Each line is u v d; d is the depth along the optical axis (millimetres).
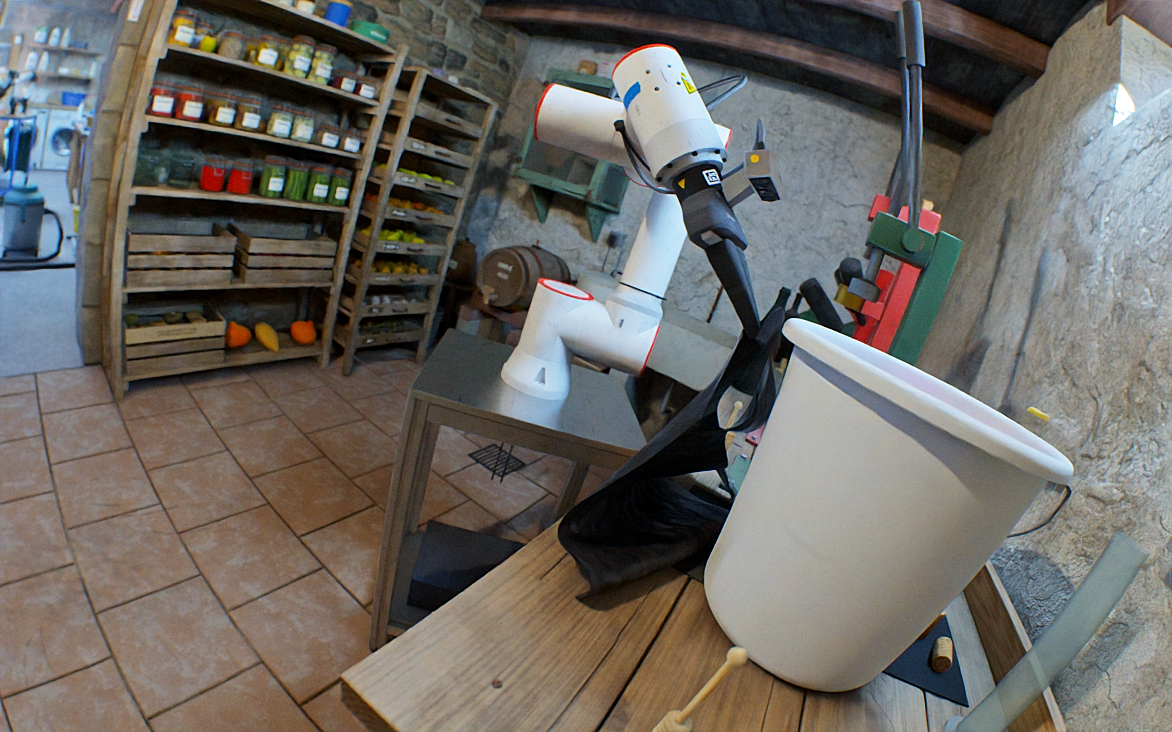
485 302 2533
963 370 1084
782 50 1804
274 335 2069
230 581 998
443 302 3471
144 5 1040
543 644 330
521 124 3069
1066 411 538
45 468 898
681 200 452
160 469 1202
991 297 1044
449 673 277
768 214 2437
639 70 440
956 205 1765
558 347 945
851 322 2064
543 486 2059
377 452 1844
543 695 284
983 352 978
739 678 343
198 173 1610
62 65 3456
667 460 511
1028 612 412
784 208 2391
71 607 637
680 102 429
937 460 259
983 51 1013
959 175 1871
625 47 2670
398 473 850
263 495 1357
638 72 441
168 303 1668
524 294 2545
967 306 1244
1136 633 217
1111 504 349
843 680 319
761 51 1847
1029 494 250
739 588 376
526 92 3024
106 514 931
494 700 268
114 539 883
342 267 2166
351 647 1001
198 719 625
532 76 2984
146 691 603
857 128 2154
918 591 279
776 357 1882
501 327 3056
